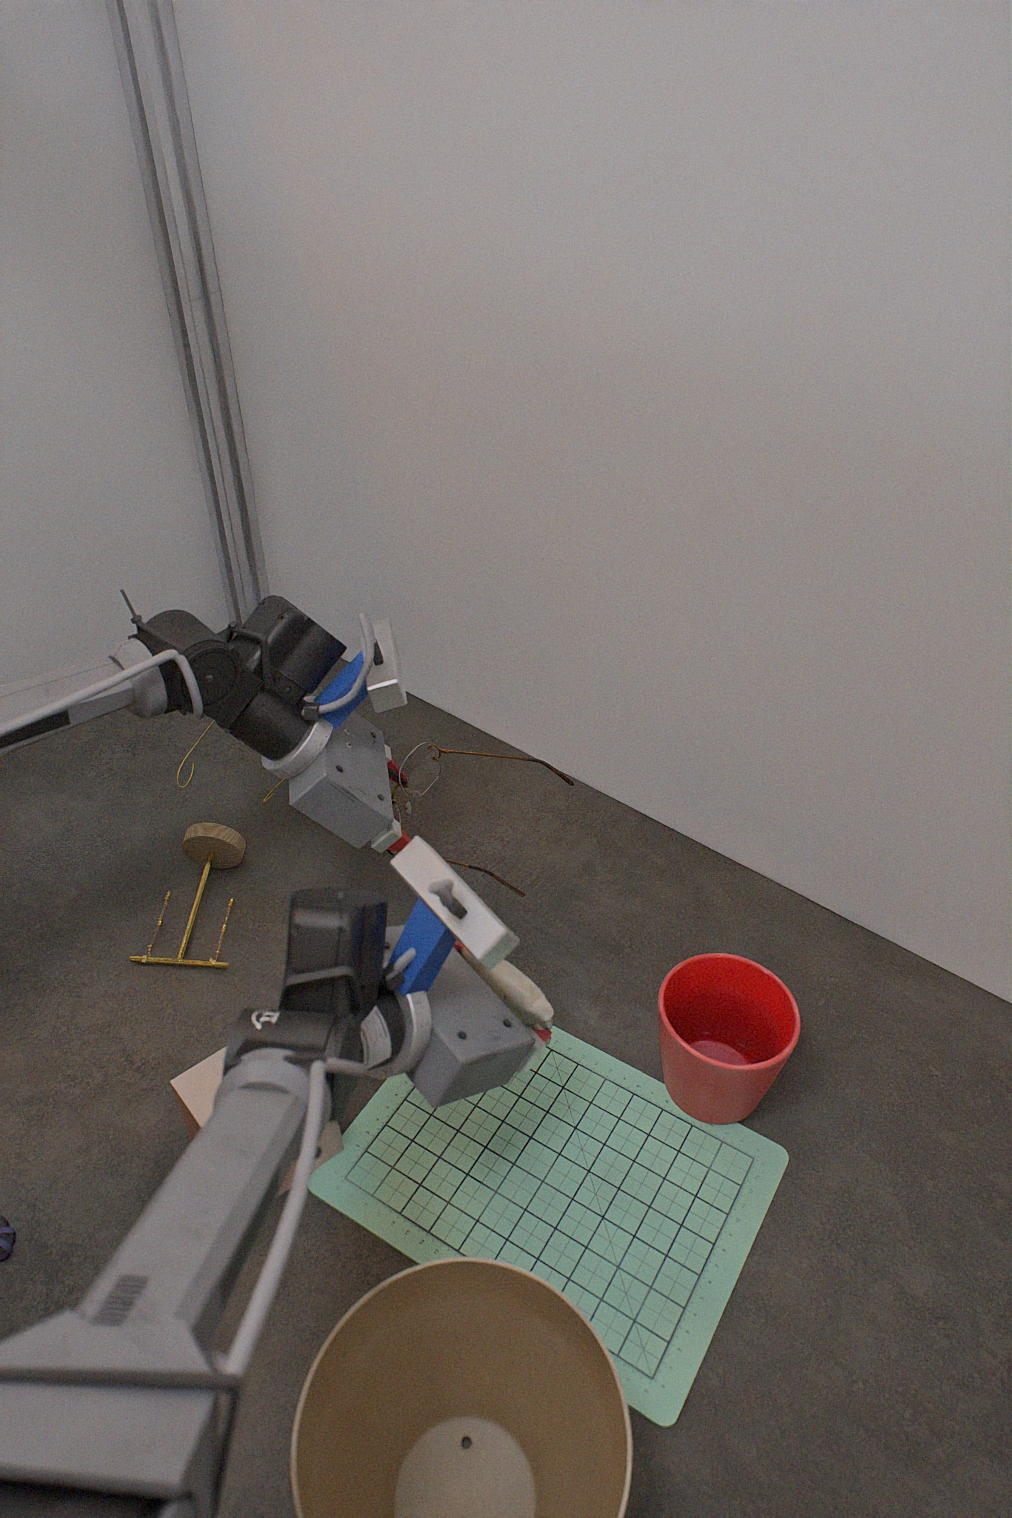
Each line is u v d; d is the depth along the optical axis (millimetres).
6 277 961
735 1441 686
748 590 880
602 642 1015
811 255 712
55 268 992
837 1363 720
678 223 757
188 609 1287
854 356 728
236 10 901
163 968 954
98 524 1138
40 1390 339
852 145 664
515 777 1147
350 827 858
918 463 739
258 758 1166
